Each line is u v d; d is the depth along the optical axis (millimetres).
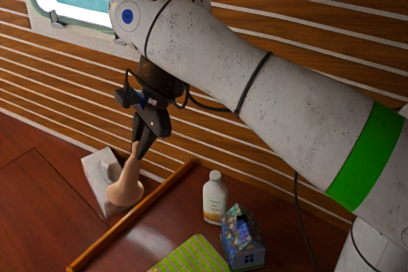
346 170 446
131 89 758
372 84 892
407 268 683
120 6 595
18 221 1400
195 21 559
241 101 515
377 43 850
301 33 949
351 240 759
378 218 441
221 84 533
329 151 454
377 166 433
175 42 554
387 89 875
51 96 1637
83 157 1628
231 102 532
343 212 1081
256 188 1239
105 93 1450
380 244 691
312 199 1129
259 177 1221
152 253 1090
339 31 894
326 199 1099
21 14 1518
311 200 1133
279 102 489
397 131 445
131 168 810
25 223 1391
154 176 1503
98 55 1377
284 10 952
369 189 436
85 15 1368
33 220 1398
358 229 739
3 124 1839
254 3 988
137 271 1052
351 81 924
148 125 769
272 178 1192
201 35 548
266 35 1012
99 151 1550
